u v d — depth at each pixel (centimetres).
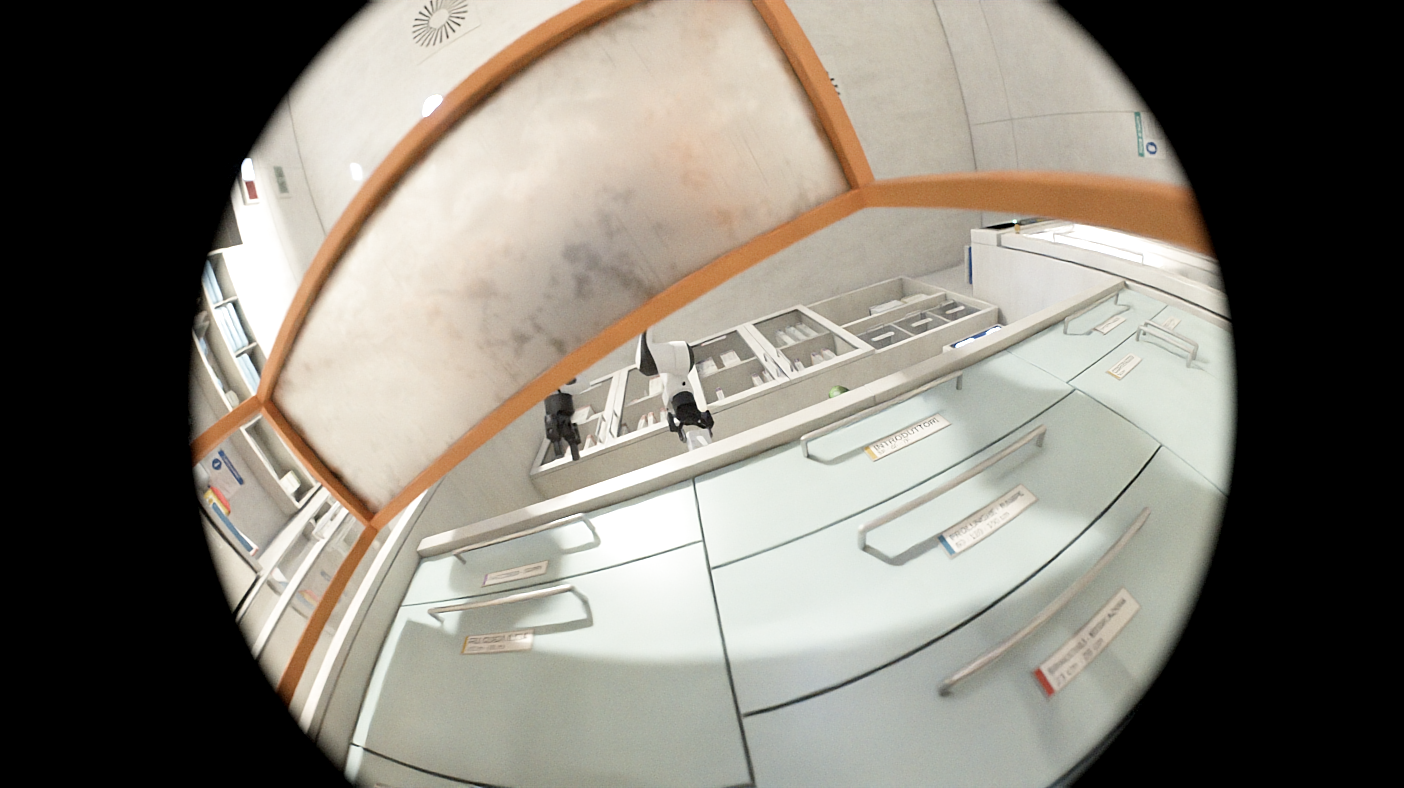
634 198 34.2
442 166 27.4
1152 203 6.9
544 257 35.4
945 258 266.0
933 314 135.3
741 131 32.2
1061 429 36.5
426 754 21.6
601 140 30.4
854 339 127.5
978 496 35.5
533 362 41.0
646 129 30.7
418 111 143.4
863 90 189.5
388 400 38.8
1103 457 29.3
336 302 30.4
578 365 39.6
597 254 36.4
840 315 185.1
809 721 22.8
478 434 41.4
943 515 35.7
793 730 22.5
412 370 37.8
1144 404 30.1
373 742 21.1
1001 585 25.6
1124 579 17.5
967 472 35.0
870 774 16.8
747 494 50.6
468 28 121.0
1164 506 19.0
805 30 162.7
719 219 36.8
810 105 31.3
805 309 171.1
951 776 13.8
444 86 140.3
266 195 93.6
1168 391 28.3
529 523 57.9
